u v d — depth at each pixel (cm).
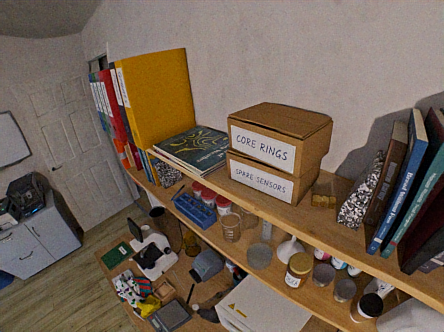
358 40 33.5
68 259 200.7
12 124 155.2
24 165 175.5
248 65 57.9
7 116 150.6
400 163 27.6
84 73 185.0
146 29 84.7
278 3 41.4
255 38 51.7
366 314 35.9
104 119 93.2
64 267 189.7
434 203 24.2
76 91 185.9
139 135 72.4
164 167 102.1
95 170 232.9
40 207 171.8
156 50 86.7
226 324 77.0
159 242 112.0
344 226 38.2
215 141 70.3
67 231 196.9
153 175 103.3
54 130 180.2
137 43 95.8
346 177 51.3
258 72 56.7
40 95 155.9
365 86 37.7
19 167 171.5
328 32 37.5
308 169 41.0
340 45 37.2
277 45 48.4
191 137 75.0
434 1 24.4
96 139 222.7
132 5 83.4
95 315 145.0
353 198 34.2
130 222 98.5
